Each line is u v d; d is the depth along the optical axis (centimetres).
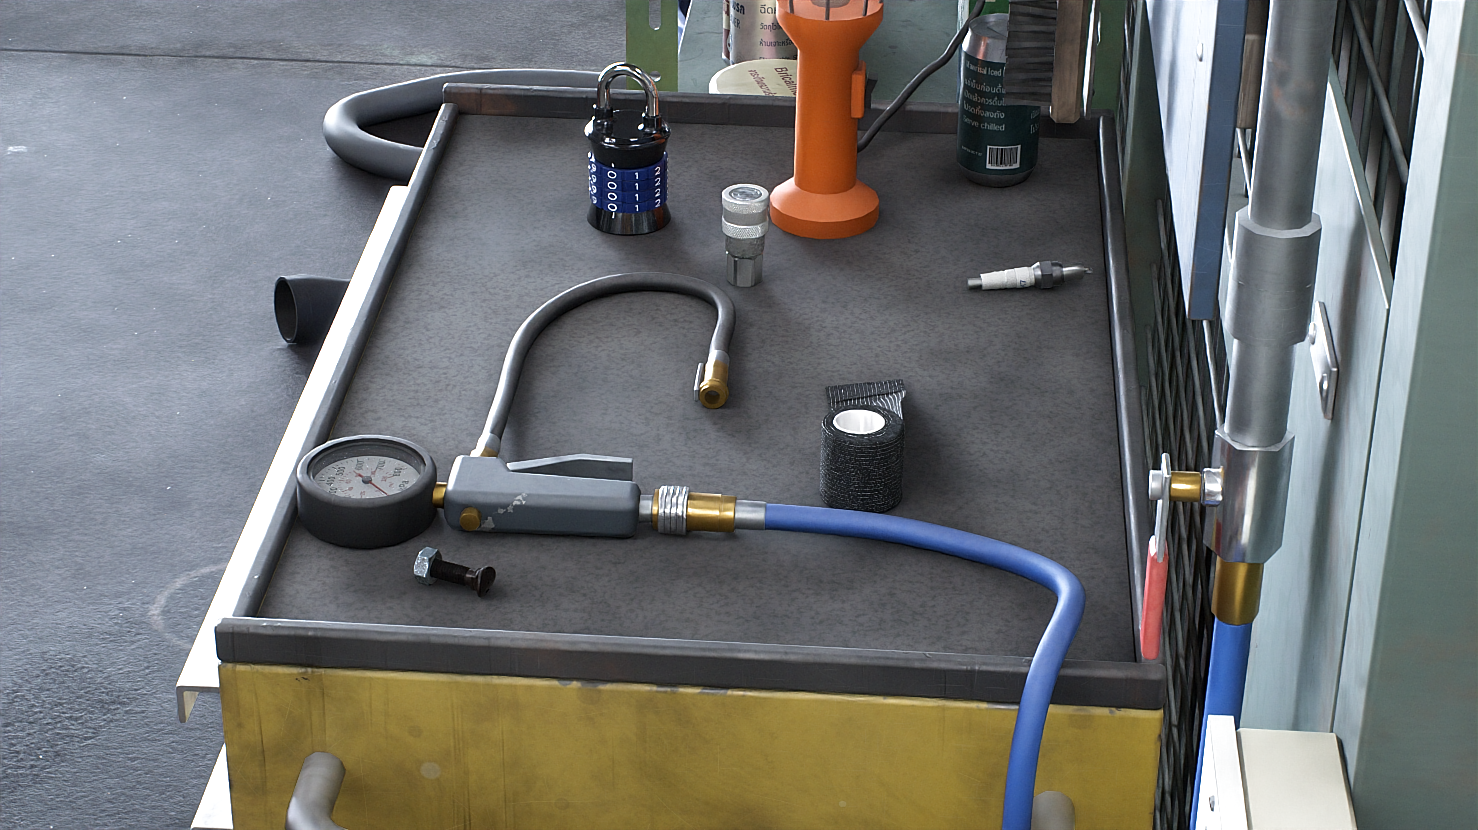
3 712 290.0
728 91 220.1
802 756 140.1
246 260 379.6
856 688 137.9
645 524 151.2
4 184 399.3
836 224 180.9
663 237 181.3
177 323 363.8
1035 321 171.9
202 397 347.2
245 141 413.0
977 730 138.6
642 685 139.0
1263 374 97.7
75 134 414.4
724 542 149.7
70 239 384.5
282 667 140.0
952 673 137.1
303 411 170.2
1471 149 78.1
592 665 138.4
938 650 141.2
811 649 137.8
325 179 402.0
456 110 196.6
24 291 371.0
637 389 164.0
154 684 294.6
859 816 141.7
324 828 136.8
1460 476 83.1
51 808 276.3
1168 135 128.7
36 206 393.2
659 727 139.9
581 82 422.8
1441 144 78.6
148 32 448.6
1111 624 143.4
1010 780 136.0
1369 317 89.8
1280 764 90.1
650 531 150.6
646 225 181.4
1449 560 84.5
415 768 142.2
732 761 140.6
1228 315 97.5
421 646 138.6
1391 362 85.2
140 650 299.9
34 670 296.5
